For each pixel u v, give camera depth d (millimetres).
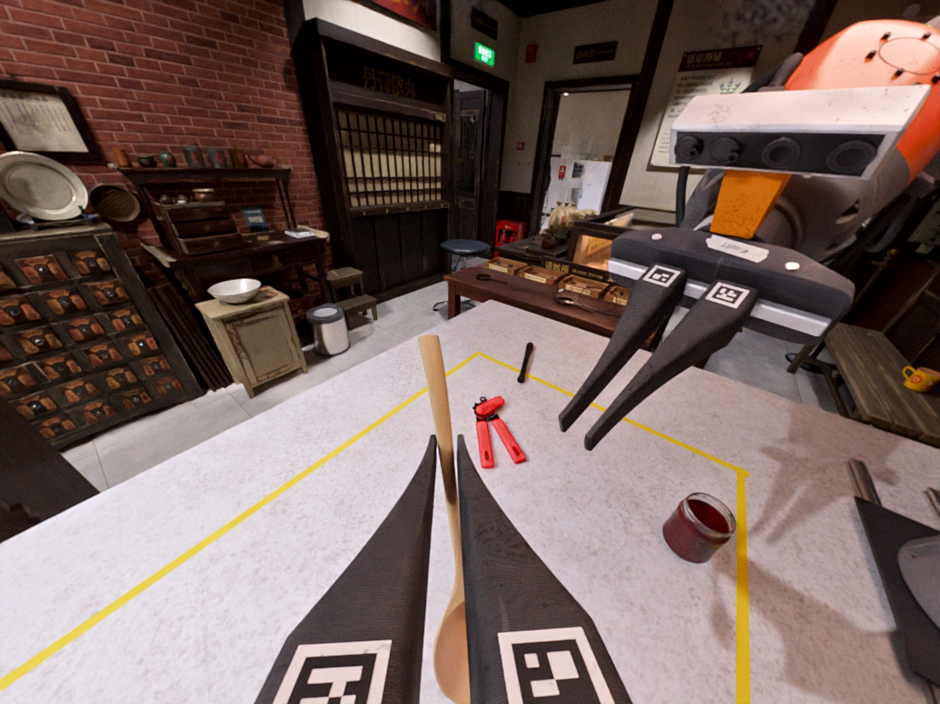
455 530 148
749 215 173
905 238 2446
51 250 1235
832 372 2475
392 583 65
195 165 1734
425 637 365
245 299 1674
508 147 4085
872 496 540
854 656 365
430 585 411
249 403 1850
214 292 1676
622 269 228
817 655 365
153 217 1669
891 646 374
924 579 396
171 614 369
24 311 1233
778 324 179
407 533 81
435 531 472
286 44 1942
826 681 346
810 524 508
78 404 1460
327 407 688
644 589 419
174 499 491
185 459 555
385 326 2767
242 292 1785
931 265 2115
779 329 180
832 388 2031
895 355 1842
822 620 396
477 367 850
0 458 632
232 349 1698
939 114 180
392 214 2998
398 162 2864
